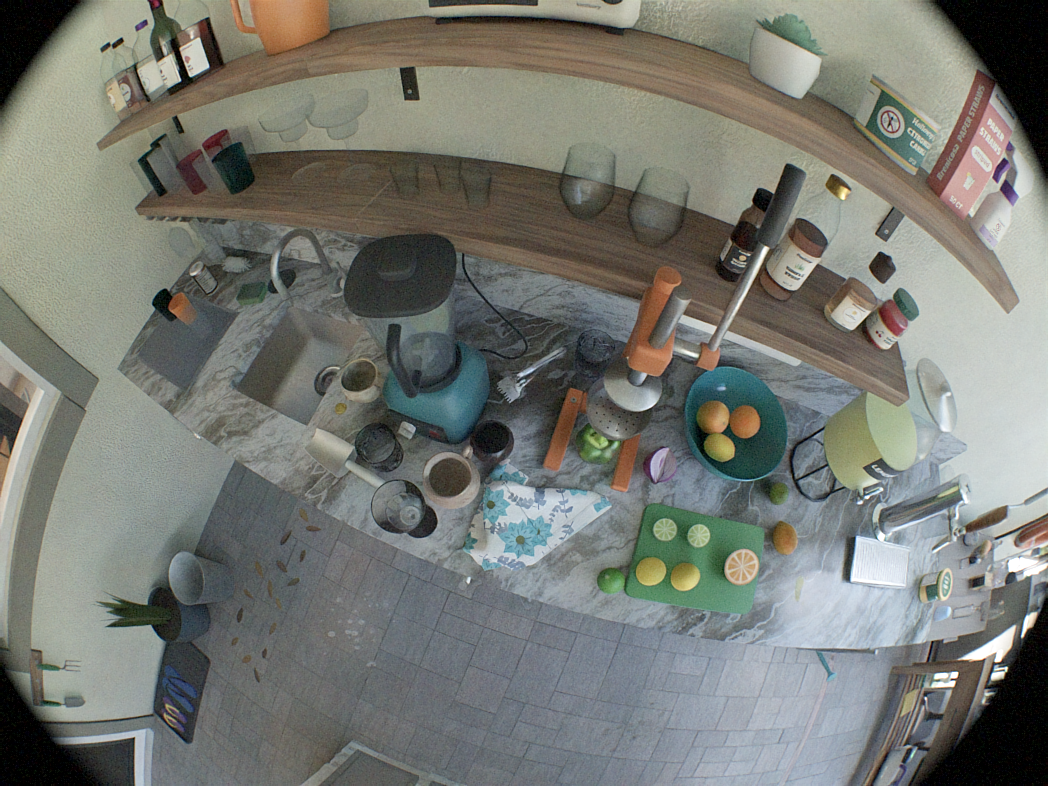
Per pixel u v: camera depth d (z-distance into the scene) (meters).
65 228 0.537
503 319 0.949
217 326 0.976
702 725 1.103
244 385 0.946
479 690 1.258
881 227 0.394
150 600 1.097
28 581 0.409
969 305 0.355
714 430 0.765
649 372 0.467
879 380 0.417
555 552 0.708
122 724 0.631
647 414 0.611
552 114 0.519
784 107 0.220
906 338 0.527
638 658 1.305
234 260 1.069
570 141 0.554
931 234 0.209
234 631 1.295
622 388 0.522
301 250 1.048
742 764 0.939
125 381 0.973
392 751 1.086
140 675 0.926
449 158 0.641
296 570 1.478
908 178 0.203
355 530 1.582
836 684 1.059
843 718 0.922
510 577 0.686
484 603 1.446
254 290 1.002
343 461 0.793
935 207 0.184
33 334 0.510
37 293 0.500
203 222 0.704
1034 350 0.239
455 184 0.595
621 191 0.589
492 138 0.594
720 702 1.151
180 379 0.887
